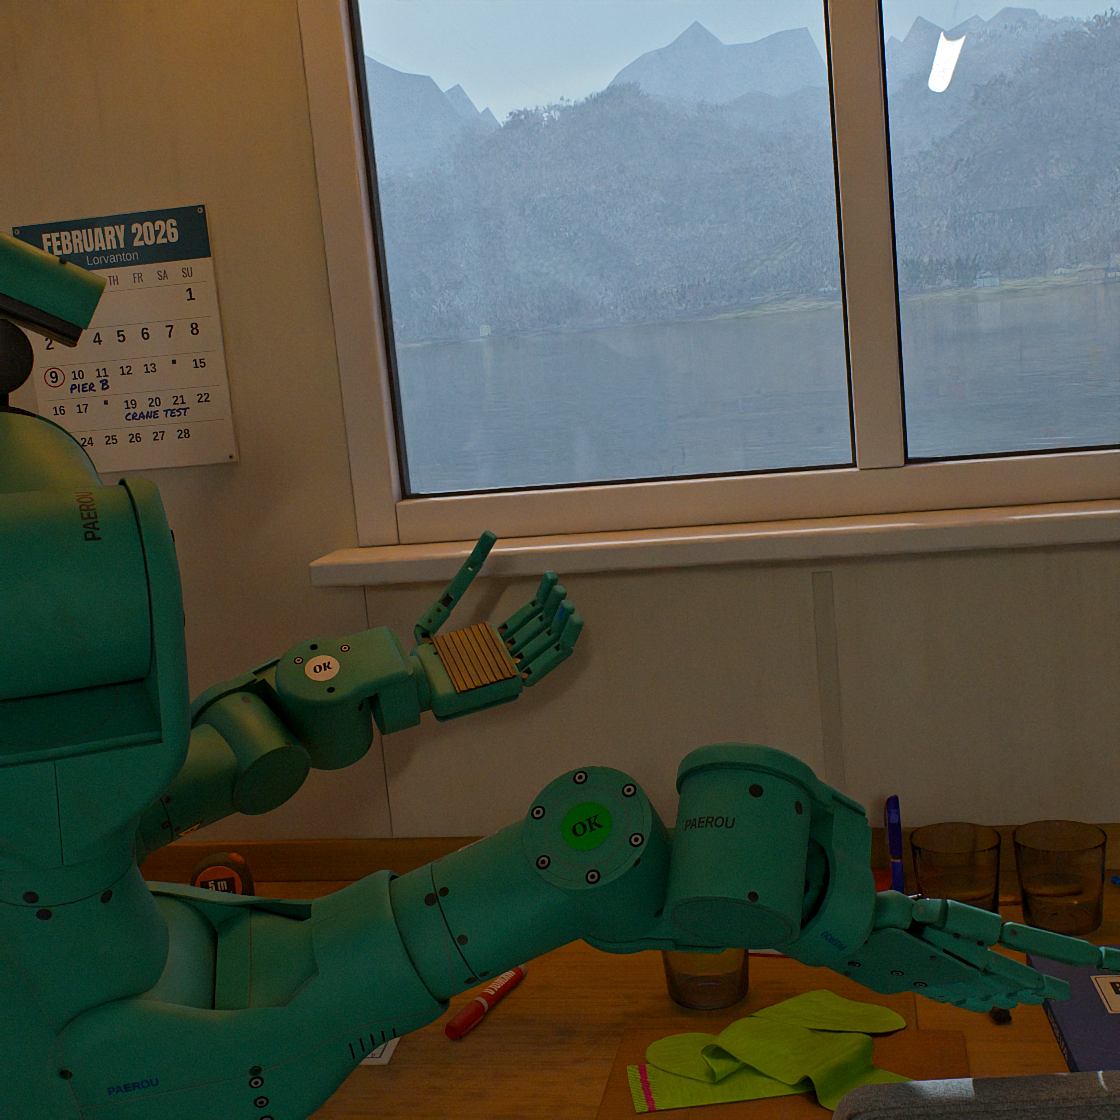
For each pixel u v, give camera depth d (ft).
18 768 2.360
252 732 4.120
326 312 5.542
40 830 2.424
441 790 5.773
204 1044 2.621
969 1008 3.188
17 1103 2.901
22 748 2.375
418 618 5.673
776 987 4.598
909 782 5.399
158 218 5.595
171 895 2.901
